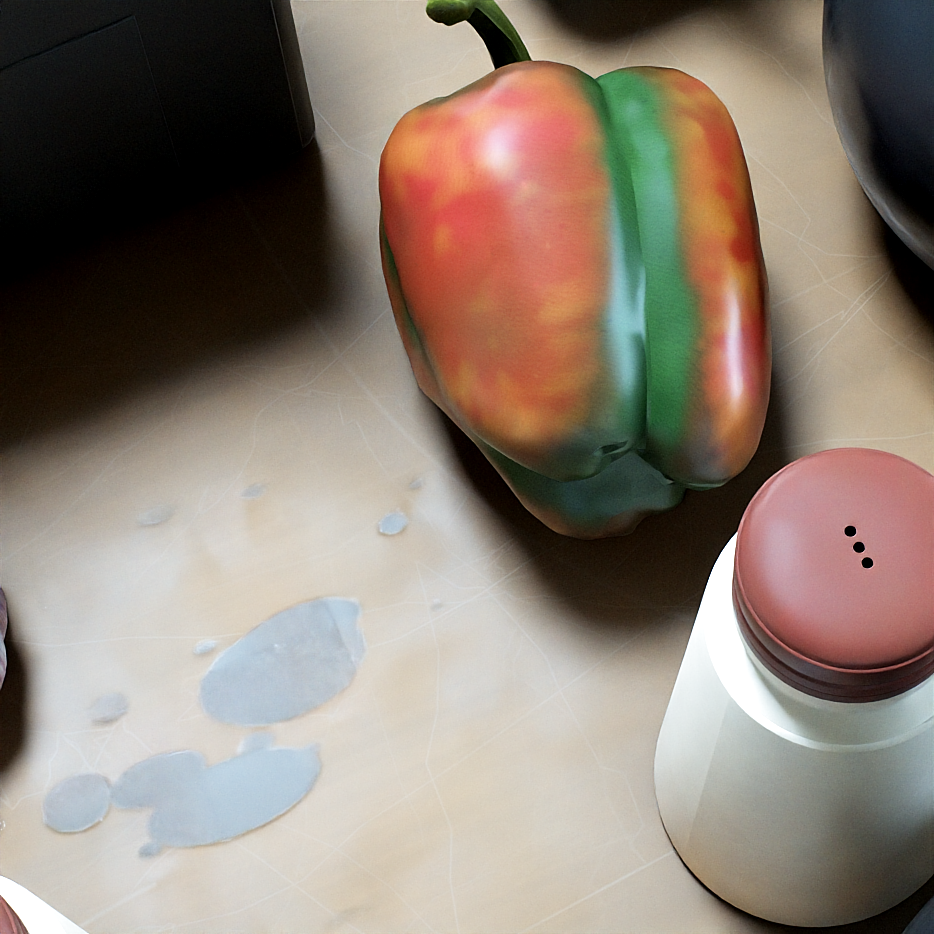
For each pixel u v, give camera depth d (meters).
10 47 0.464
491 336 0.451
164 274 0.532
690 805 0.444
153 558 0.503
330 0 0.562
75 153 0.500
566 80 0.461
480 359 0.453
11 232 0.513
